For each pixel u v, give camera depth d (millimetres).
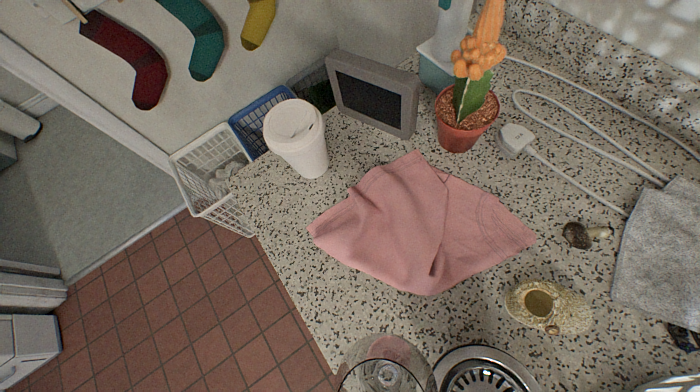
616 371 337
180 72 1030
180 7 852
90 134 1986
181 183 1177
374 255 431
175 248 1523
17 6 705
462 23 419
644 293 357
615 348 346
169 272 1474
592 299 369
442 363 304
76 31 797
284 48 1195
